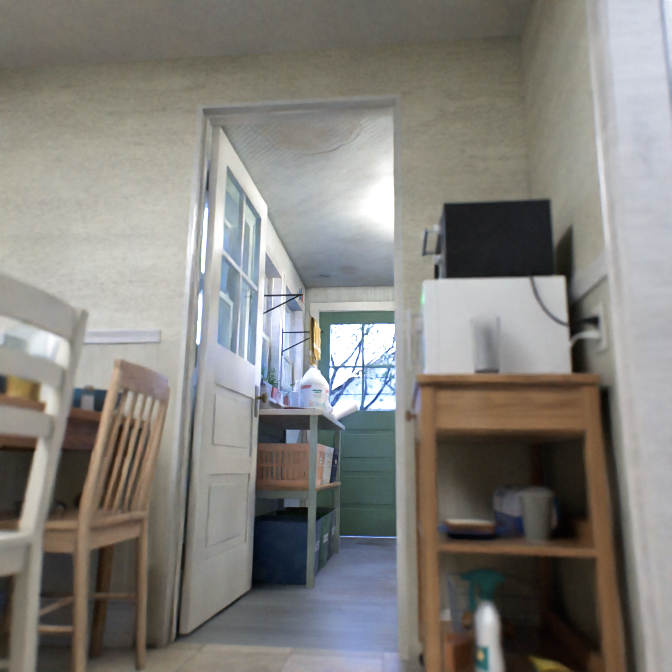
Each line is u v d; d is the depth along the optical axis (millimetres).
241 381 2742
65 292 2289
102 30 2324
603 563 1271
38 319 1184
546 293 1513
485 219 1606
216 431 2411
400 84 2323
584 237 1540
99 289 2276
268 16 2234
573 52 1632
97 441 1523
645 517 1155
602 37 1374
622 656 1230
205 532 2286
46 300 1212
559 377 1356
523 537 1480
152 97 2440
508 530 1477
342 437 5239
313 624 2262
